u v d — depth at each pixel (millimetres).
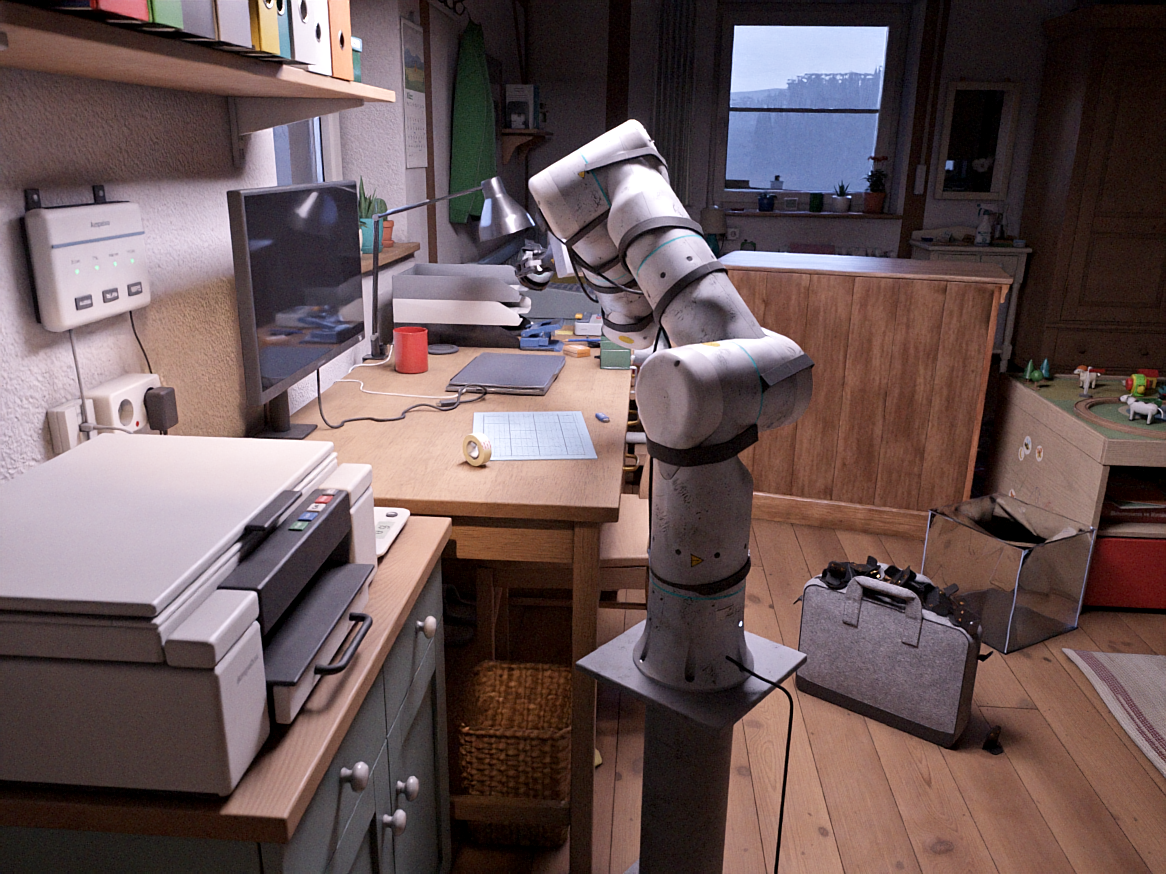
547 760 1633
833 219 5533
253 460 1056
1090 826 1792
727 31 5427
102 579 761
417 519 1375
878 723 2106
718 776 1207
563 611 2594
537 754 1630
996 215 5460
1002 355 5300
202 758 757
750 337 1114
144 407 1307
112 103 1277
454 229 3540
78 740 761
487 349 2461
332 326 1712
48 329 1128
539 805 1591
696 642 1129
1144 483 2760
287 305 1495
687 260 1152
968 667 1951
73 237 1139
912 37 5291
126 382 1288
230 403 1676
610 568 1881
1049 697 2219
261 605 819
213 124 1572
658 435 1073
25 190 1103
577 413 1864
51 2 730
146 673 737
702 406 1016
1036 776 1934
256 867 794
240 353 1709
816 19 5373
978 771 1947
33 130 1117
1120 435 2546
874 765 1960
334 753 877
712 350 1059
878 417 3062
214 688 738
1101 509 2524
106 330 1283
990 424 3898
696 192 5543
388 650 1056
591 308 3697
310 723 884
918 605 1978
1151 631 2538
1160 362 5067
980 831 1774
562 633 2476
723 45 5451
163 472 1012
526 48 5307
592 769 1547
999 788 1896
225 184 1625
